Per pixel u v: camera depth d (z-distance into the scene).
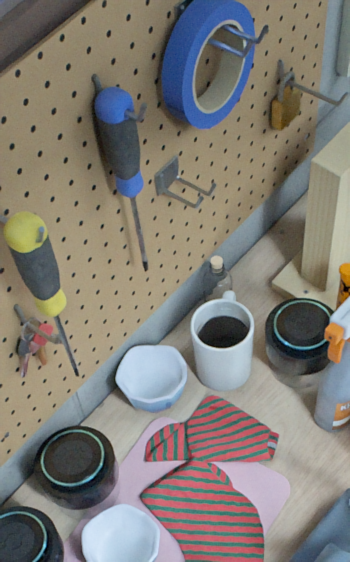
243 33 0.748
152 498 1.015
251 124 0.962
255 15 0.846
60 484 0.952
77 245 0.823
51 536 0.932
